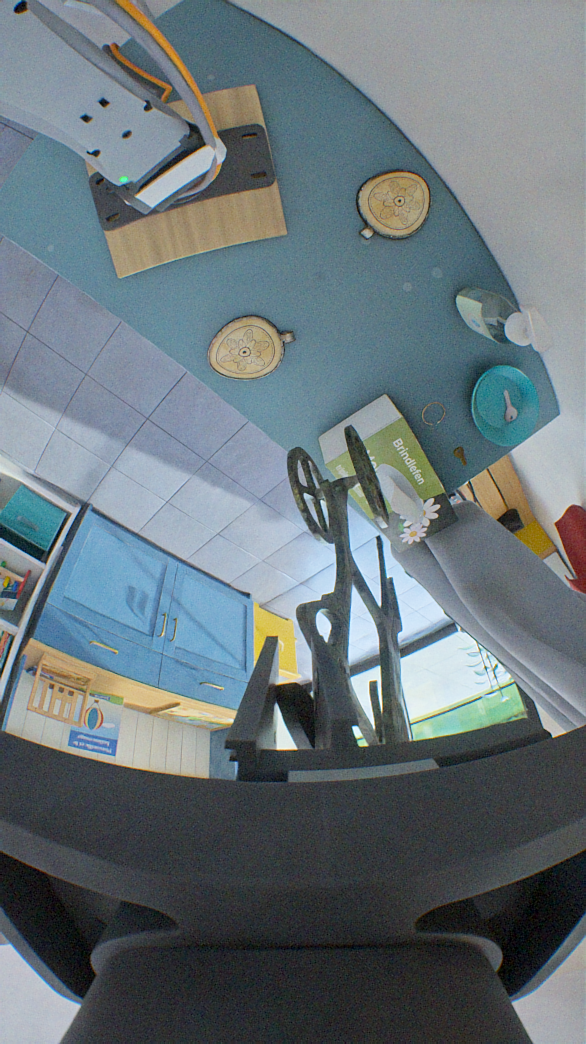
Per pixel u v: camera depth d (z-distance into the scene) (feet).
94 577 4.765
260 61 0.480
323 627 8.682
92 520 5.275
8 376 3.818
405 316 1.202
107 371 4.043
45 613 3.816
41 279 3.043
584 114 0.174
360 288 1.128
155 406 4.471
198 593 6.253
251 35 0.383
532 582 1.347
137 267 0.983
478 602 1.372
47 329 3.505
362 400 1.455
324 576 7.199
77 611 4.214
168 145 0.408
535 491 3.454
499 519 4.169
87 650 4.001
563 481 2.189
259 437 4.931
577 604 1.167
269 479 5.446
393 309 1.184
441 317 1.199
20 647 4.229
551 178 0.421
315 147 0.751
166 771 4.699
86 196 0.779
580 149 0.267
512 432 1.523
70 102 0.198
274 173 0.780
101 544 5.196
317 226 0.964
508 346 1.268
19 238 0.818
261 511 5.884
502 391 1.403
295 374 1.363
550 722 5.609
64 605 4.105
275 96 0.598
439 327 1.229
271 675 0.266
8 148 1.668
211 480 5.388
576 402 1.252
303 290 1.131
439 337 1.259
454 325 1.220
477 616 1.338
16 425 4.358
